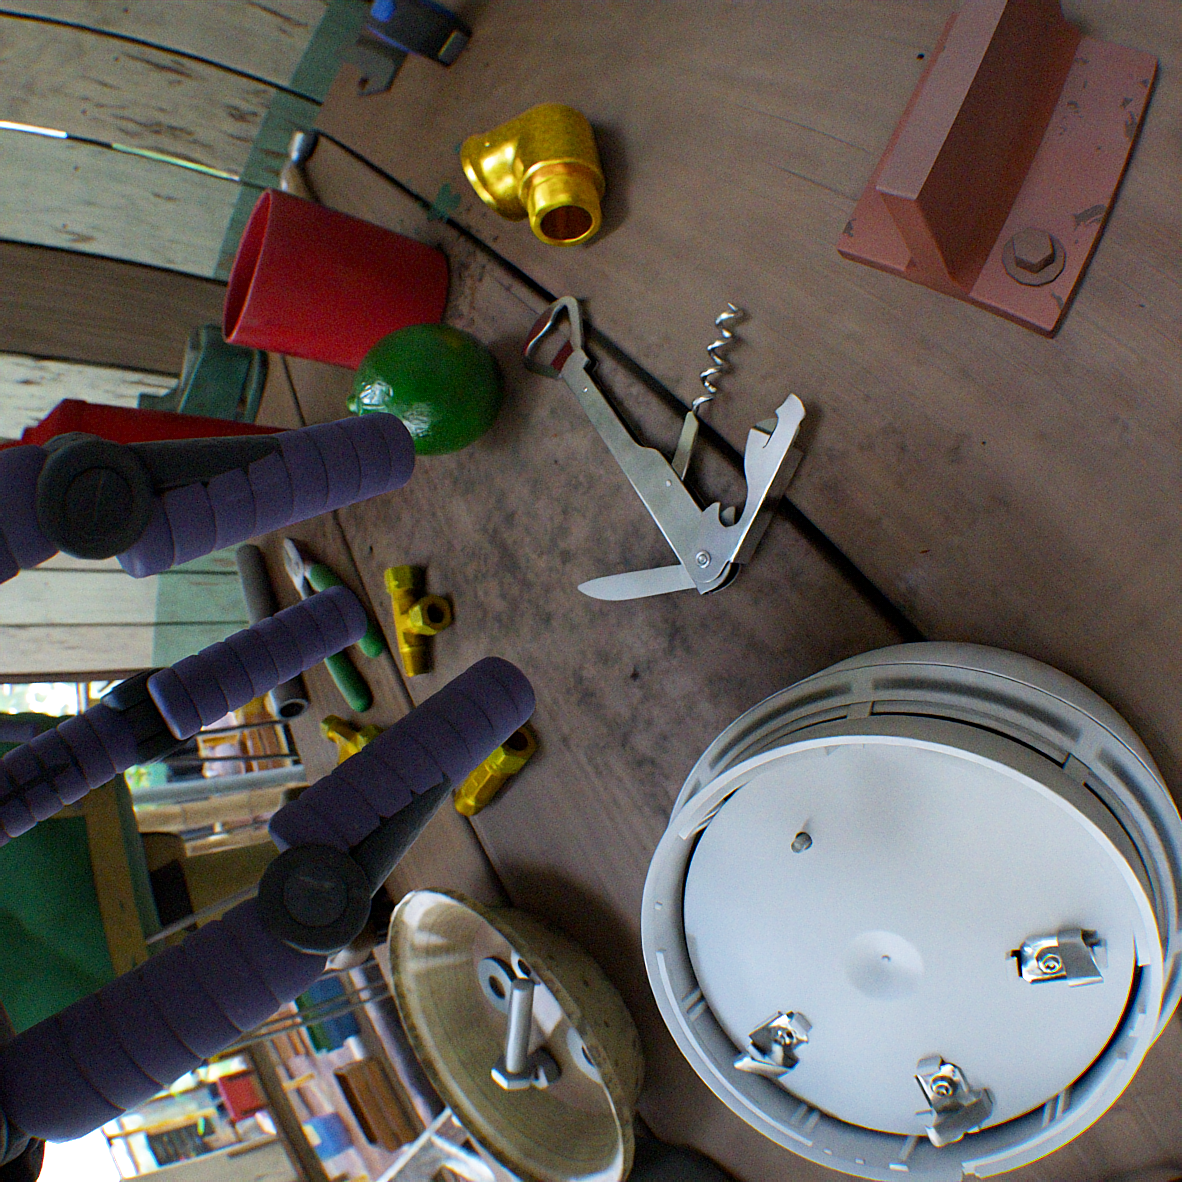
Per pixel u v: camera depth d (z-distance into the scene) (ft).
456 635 0.826
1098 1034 0.172
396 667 0.980
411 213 1.013
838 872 0.300
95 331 2.221
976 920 0.238
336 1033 6.387
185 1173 3.426
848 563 0.483
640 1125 0.552
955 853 0.253
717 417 0.525
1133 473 0.281
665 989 0.349
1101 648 0.297
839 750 0.307
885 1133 0.246
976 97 0.232
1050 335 0.311
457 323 0.856
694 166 0.538
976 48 0.214
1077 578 0.311
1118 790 0.208
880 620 0.418
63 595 3.117
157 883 1.282
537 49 0.749
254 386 1.700
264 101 1.914
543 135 0.561
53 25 1.083
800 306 0.461
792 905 0.319
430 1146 3.151
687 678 0.544
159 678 0.284
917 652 0.337
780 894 0.325
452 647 0.834
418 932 0.736
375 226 0.798
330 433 0.255
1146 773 0.204
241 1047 5.103
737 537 0.470
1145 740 0.268
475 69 0.888
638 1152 0.505
